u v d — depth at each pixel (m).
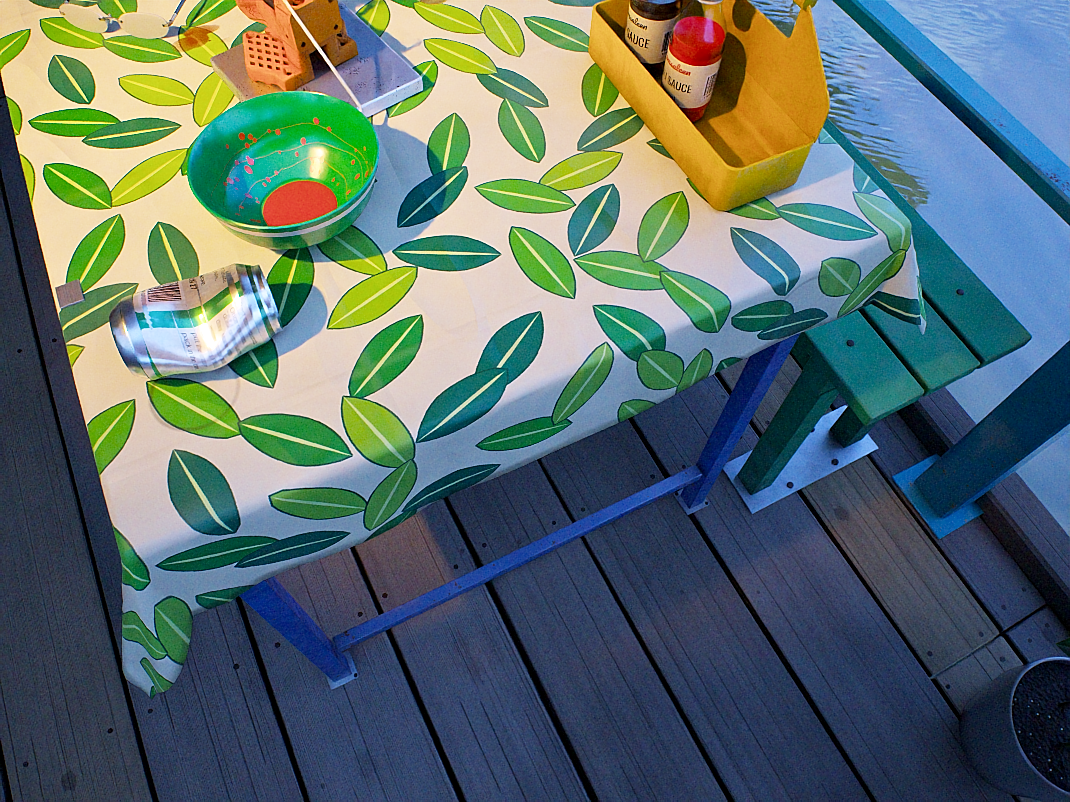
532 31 0.838
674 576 1.314
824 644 1.264
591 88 0.797
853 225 0.718
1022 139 1.076
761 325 0.734
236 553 0.611
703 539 1.368
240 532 0.591
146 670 0.627
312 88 0.761
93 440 0.595
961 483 1.283
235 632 1.249
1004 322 1.040
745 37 0.722
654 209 0.720
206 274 0.616
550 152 0.752
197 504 0.571
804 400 1.110
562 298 0.669
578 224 0.709
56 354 1.488
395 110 0.773
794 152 0.687
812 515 1.371
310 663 1.228
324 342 0.641
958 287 1.066
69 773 1.141
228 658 1.229
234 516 0.573
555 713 1.209
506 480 1.388
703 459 1.229
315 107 0.692
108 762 1.151
